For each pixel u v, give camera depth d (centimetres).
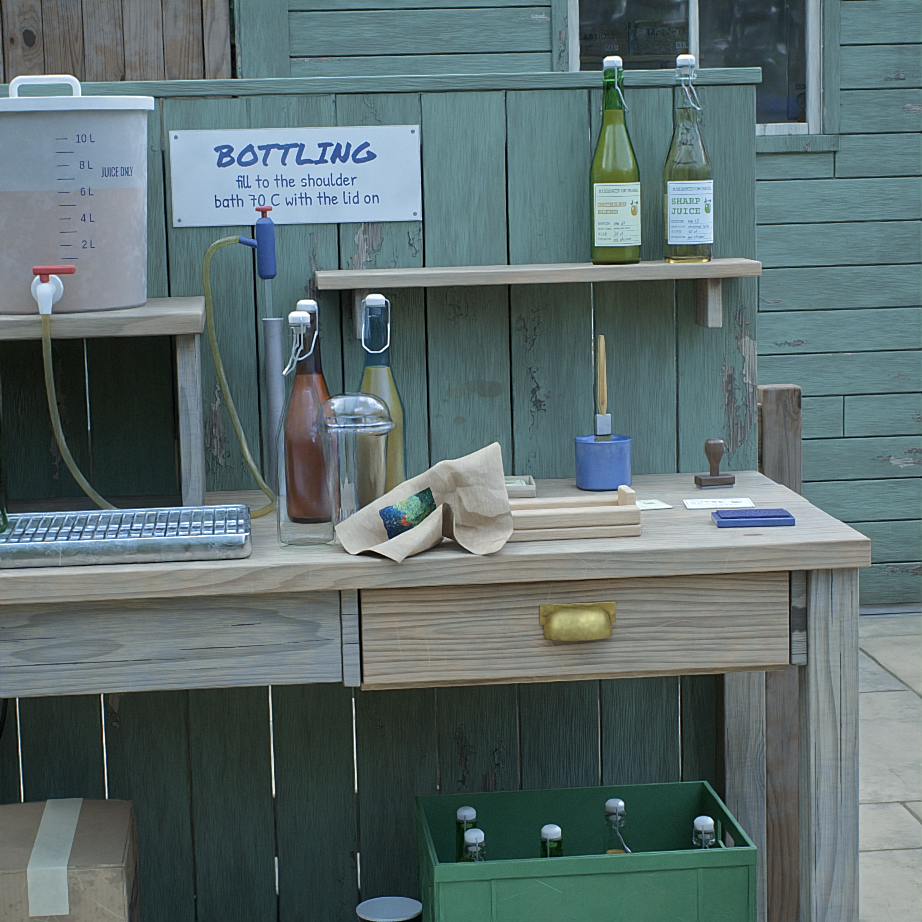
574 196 310.1
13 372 305.9
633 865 277.6
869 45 613.1
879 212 617.8
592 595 260.9
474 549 258.5
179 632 257.7
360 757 318.0
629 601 261.4
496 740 319.6
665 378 314.8
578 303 312.2
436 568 256.1
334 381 310.3
